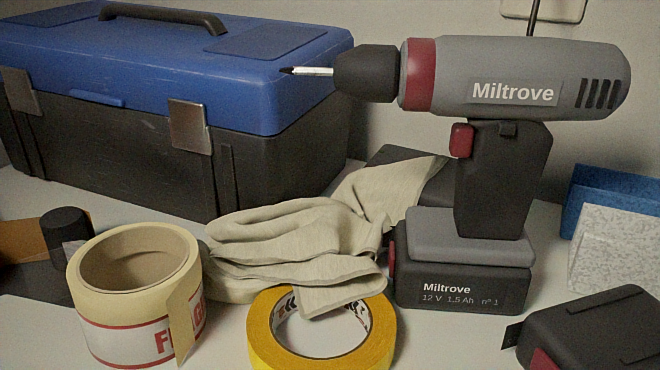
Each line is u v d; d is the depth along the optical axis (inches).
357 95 14.17
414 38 13.88
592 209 18.22
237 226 18.13
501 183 15.11
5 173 24.86
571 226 20.24
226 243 19.24
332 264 16.47
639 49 20.02
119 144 20.74
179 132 18.65
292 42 19.76
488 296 16.31
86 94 19.76
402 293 16.60
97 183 22.73
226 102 17.43
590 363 12.76
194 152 19.17
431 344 15.75
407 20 23.38
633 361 12.71
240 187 19.10
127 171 21.41
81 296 13.46
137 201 22.18
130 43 19.59
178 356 14.71
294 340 15.81
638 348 13.21
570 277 17.61
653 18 19.37
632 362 12.70
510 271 15.96
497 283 16.03
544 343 13.69
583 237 16.75
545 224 21.63
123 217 21.65
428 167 21.74
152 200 21.71
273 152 17.85
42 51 20.08
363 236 19.52
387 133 26.49
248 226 18.20
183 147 18.93
